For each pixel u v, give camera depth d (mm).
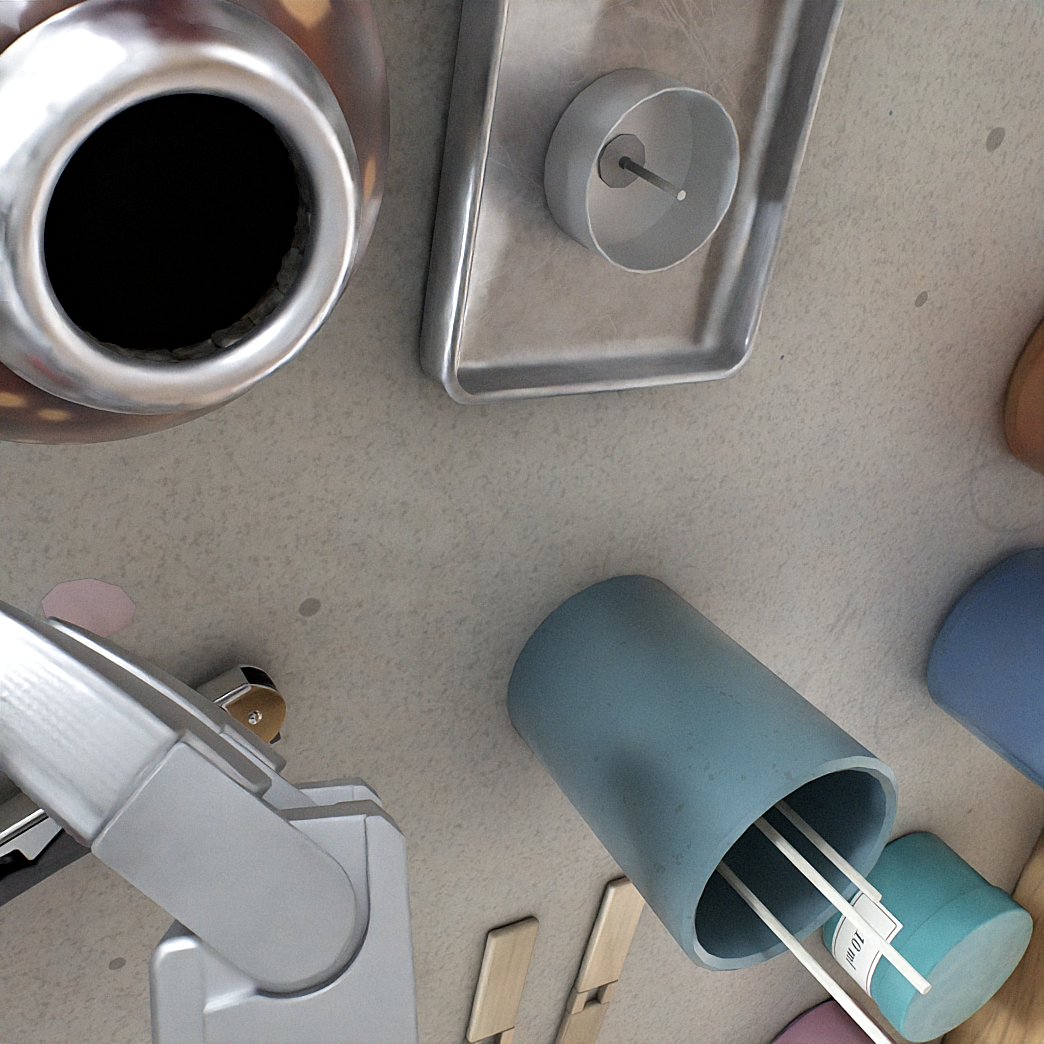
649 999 480
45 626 140
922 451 395
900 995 486
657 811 298
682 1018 502
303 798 189
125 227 219
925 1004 492
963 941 480
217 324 213
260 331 159
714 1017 516
